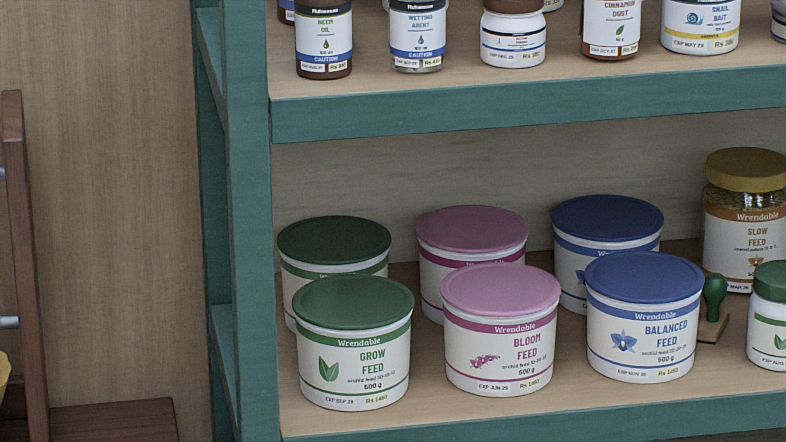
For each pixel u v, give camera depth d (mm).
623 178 2148
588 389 1880
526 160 2120
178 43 2026
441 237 1982
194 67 2009
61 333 2130
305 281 1949
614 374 1893
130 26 2010
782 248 2051
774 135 2160
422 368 1921
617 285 1879
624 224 2007
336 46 1703
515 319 1830
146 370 2164
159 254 2113
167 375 2171
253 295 1740
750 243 2031
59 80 2020
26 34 1995
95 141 2052
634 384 1888
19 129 1896
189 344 2161
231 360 1981
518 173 2124
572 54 1770
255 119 1676
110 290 2120
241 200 1703
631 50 1746
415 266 2131
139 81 2035
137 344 2150
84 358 2146
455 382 1884
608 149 2132
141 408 2144
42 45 2002
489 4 1725
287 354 1950
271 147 2064
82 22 2000
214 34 1891
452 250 1955
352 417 1836
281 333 1992
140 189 2081
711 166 2034
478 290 1872
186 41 2027
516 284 1883
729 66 1739
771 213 2022
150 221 2097
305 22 1696
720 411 1871
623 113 1733
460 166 2110
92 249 2098
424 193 2115
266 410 1787
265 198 1706
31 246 1918
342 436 1811
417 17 1699
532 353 1854
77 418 2126
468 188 2121
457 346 1863
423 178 2108
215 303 2097
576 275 2006
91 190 2072
